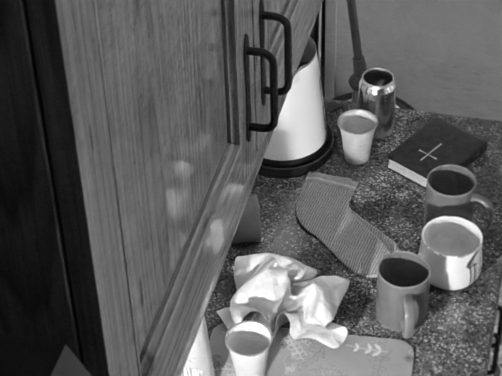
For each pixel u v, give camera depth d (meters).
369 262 2.223
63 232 0.959
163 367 1.212
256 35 1.393
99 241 0.979
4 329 1.044
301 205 2.332
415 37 3.518
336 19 3.503
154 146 1.098
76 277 0.987
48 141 0.905
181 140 1.178
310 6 1.670
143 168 1.076
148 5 1.028
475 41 3.480
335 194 2.351
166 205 1.160
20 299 1.016
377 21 3.516
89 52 0.901
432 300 2.166
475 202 2.337
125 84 1.000
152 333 1.193
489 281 2.194
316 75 2.332
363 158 2.413
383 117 2.432
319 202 2.337
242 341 2.047
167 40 1.092
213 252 1.342
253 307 2.112
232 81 1.340
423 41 3.520
